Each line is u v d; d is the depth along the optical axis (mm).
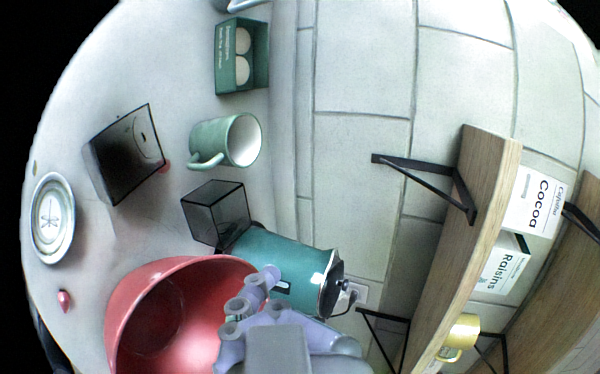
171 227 296
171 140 258
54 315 72
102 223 175
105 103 128
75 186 122
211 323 346
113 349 95
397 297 607
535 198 240
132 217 224
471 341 367
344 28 330
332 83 401
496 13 197
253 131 325
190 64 231
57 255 92
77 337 111
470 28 249
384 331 694
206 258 201
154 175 247
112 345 102
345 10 305
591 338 399
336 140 459
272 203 568
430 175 430
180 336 315
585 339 416
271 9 319
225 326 81
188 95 256
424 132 393
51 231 84
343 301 683
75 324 114
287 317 87
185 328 326
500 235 327
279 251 404
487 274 334
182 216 315
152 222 259
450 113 357
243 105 379
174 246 307
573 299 269
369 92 389
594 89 145
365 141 441
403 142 417
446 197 282
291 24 336
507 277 322
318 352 71
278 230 610
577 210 299
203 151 283
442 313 292
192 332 331
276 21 337
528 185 238
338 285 415
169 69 201
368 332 722
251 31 293
